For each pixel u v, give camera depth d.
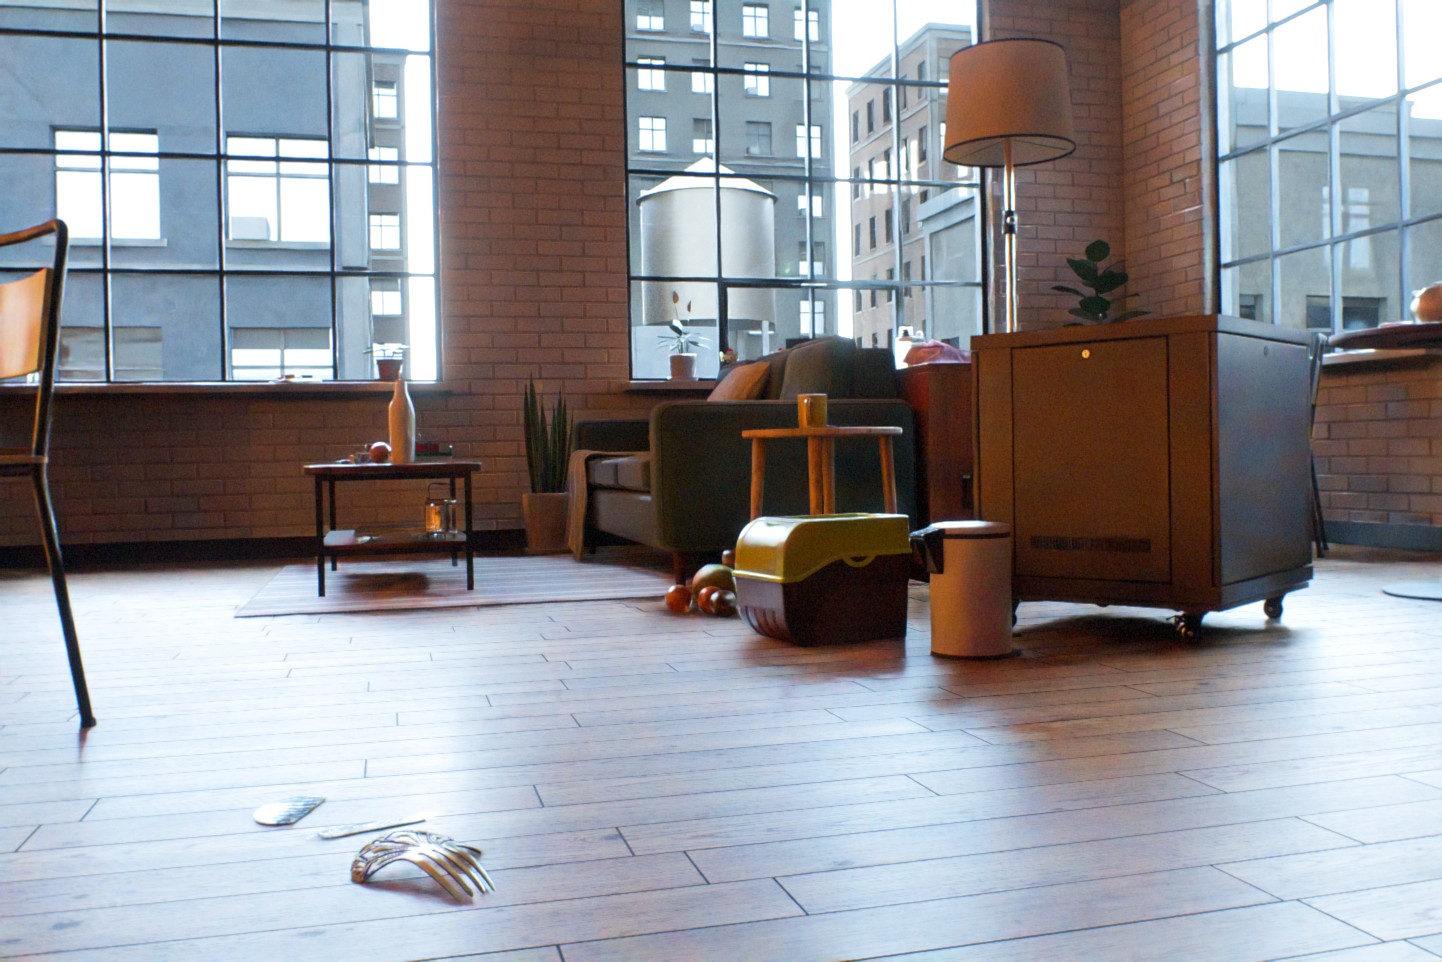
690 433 3.900
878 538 2.903
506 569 4.943
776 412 3.974
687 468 3.899
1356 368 5.342
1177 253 6.525
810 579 2.816
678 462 3.893
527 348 6.154
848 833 1.428
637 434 5.614
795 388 4.443
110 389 5.457
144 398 5.705
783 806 1.545
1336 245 5.567
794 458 3.992
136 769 1.790
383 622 3.415
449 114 6.036
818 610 2.831
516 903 1.221
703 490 3.912
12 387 5.355
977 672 2.458
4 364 2.171
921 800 1.558
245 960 1.088
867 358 4.207
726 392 4.739
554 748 1.880
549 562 5.242
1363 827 1.399
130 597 4.197
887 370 4.225
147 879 1.308
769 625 2.878
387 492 5.984
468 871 1.266
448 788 1.660
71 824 1.514
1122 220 6.990
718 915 1.179
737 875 1.292
